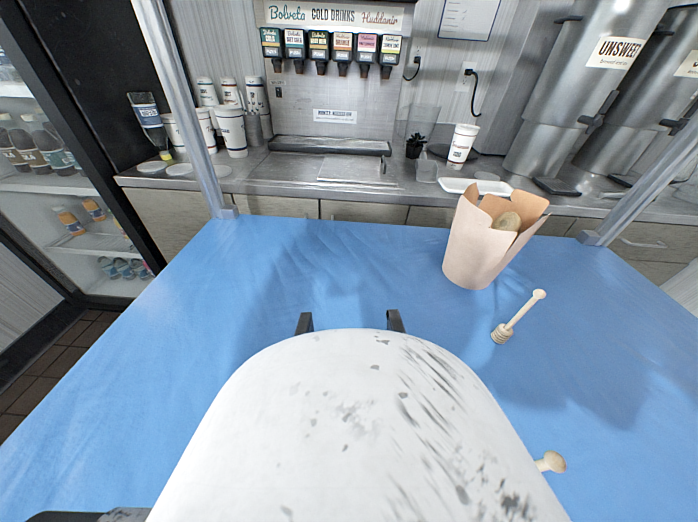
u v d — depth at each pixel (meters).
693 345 0.349
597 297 0.419
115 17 0.748
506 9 0.936
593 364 0.320
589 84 0.714
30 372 1.096
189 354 0.306
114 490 0.206
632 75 0.858
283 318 0.355
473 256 0.369
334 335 0.056
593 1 0.642
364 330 0.058
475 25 0.967
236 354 0.309
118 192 0.809
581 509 0.211
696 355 0.337
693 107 0.761
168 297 0.375
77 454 0.223
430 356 0.052
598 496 0.218
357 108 1.027
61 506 0.197
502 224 0.372
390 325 0.083
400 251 0.495
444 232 0.560
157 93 0.938
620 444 0.250
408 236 0.539
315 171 0.854
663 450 0.247
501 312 0.383
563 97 0.759
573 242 0.554
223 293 0.387
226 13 0.987
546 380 0.301
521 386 0.294
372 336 0.055
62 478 0.210
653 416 0.272
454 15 0.951
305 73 0.954
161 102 0.961
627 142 0.922
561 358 0.325
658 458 0.241
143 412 0.254
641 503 0.214
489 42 1.005
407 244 0.515
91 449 0.227
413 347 0.053
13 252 1.003
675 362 0.327
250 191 0.771
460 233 0.371
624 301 0.414
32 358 1.132
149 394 0.267
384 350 0.050
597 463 0.237
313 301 0.383
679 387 0.300
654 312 0.397
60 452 0.224
